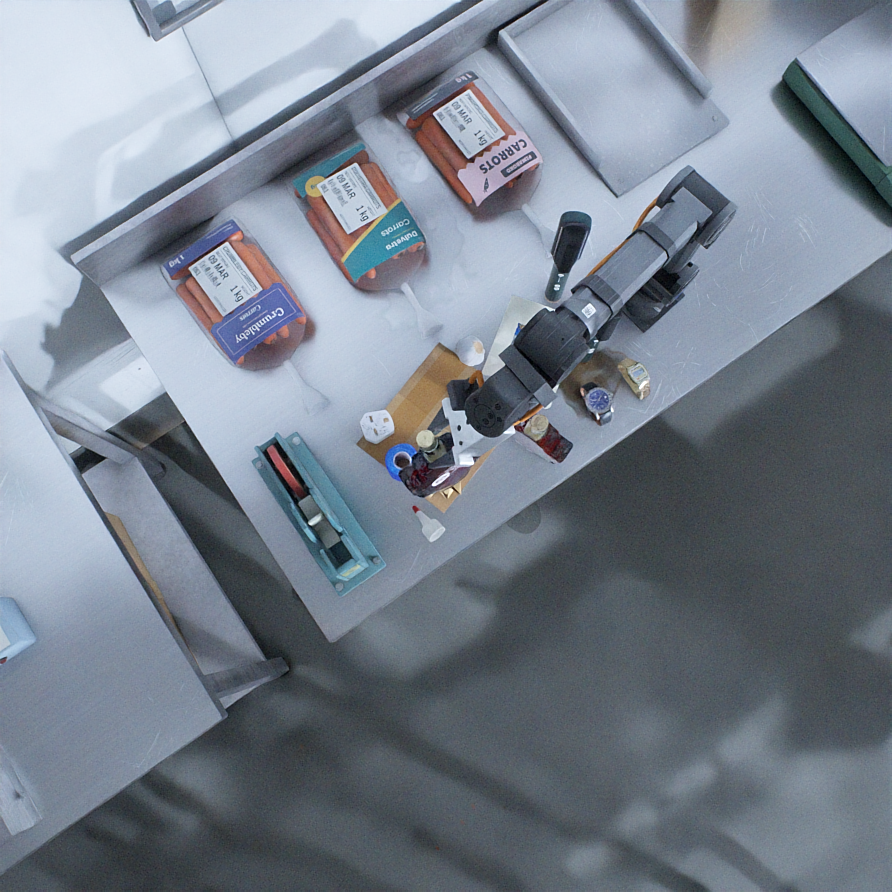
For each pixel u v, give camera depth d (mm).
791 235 1498
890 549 2285
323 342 1465
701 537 2294
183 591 2037
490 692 2219
